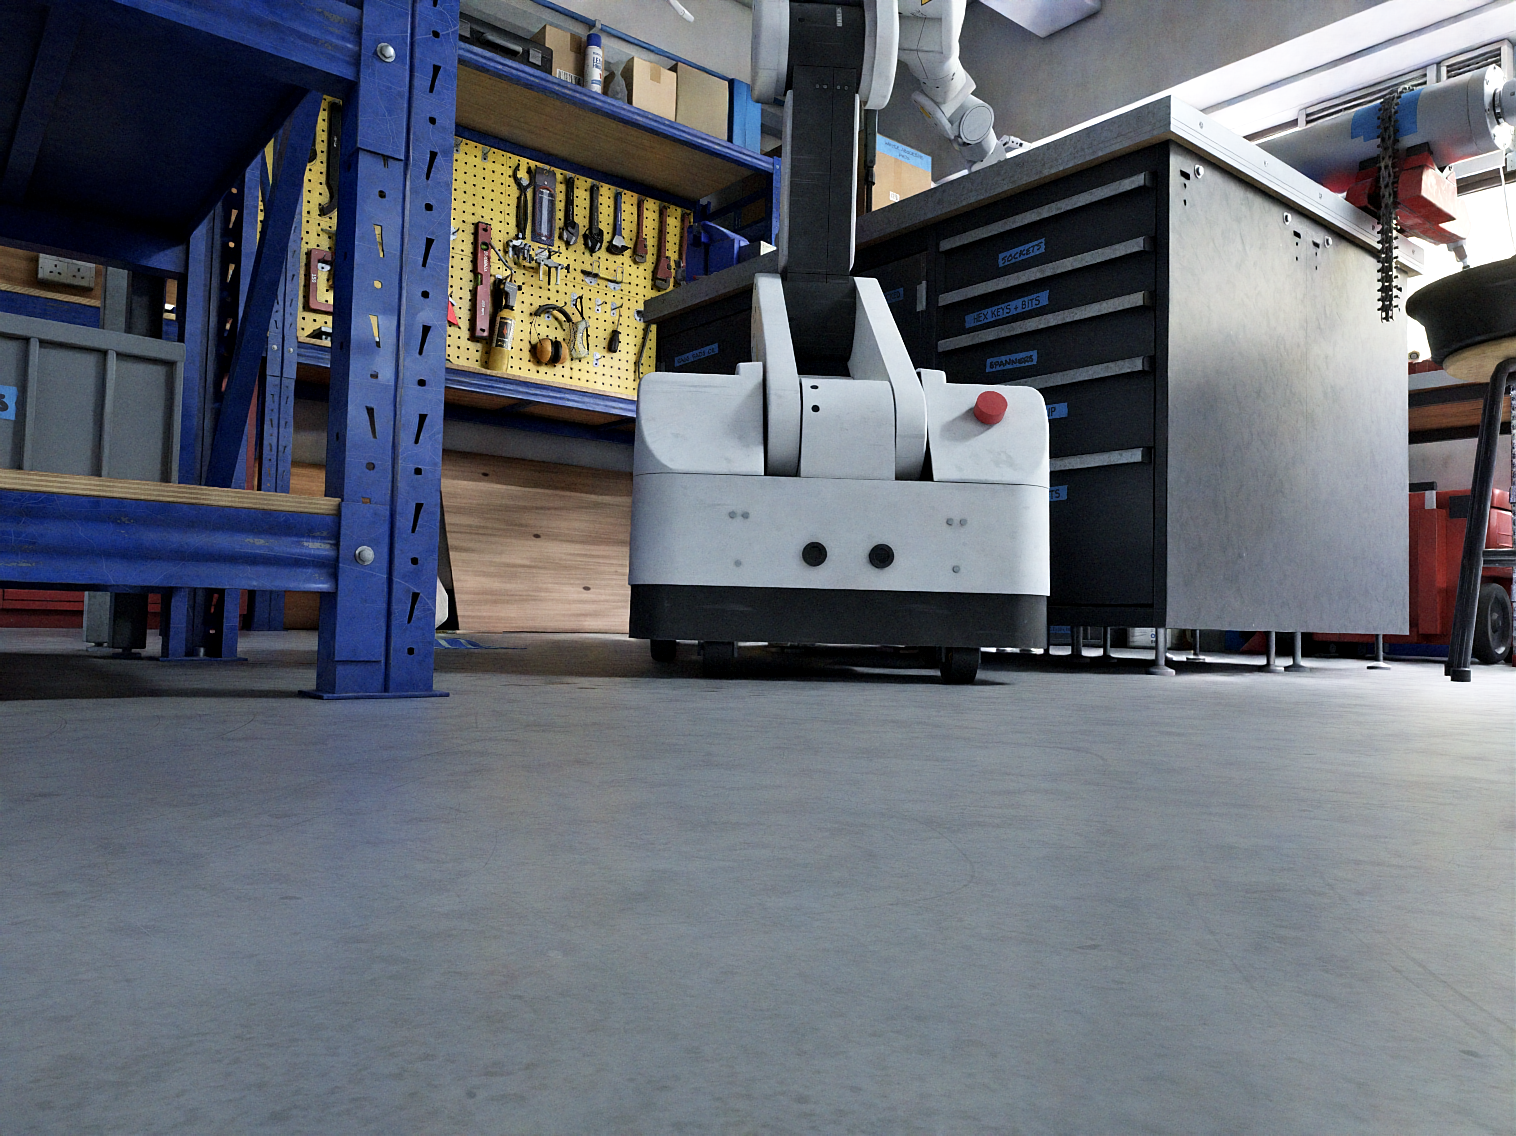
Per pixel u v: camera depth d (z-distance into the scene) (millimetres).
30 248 1305
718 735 657
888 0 1642
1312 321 1994
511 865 304
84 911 248
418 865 301
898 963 225
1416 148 2064
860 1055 177
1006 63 4951
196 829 342
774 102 5258
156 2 781
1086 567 1772
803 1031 187
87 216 1335
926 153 5316
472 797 414
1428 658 3561
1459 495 3048
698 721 742
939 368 2045
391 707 789
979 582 1277
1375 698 1219
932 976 218
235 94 1022
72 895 261
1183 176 1750
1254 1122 156
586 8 4653
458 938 235
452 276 4155
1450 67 3951
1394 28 3831
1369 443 2143
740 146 4378
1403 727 841
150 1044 174
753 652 2335
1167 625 1657
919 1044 182
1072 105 4656
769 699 965
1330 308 2044
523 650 2088
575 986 206
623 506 4626
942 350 2008
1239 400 1814
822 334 1656
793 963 224
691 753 566
